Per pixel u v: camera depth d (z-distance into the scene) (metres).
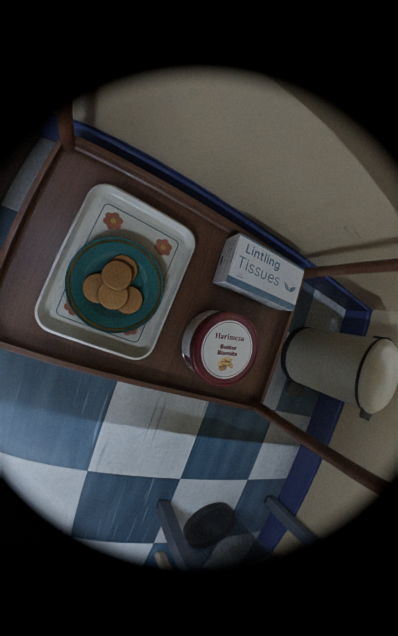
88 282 0.413
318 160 0.326
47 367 0.516
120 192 0.419
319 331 0.751
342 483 0.709
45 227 0.386
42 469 0.521
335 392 0.622
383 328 0.789
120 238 0.425
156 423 0.642
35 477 0.514
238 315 0.485
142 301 0.462
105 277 0.414
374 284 0.647
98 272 0.425
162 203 0.471
